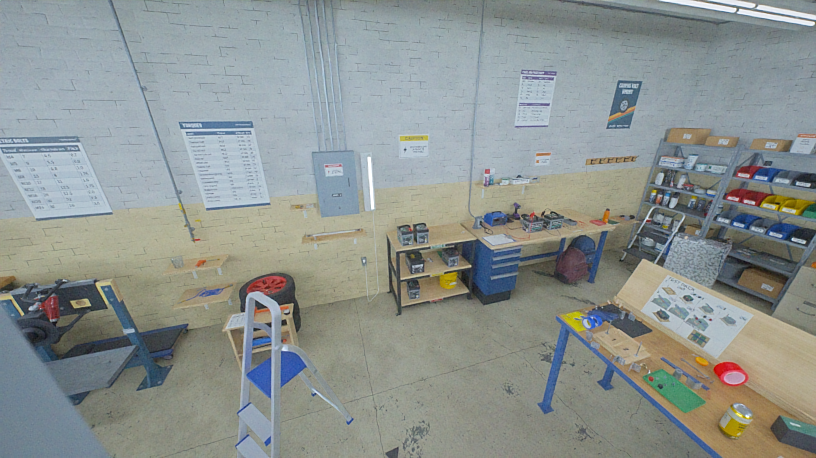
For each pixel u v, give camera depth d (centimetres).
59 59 203.0
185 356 271.2
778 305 316.9
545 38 311.5
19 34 193.0
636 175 438.1
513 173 363.9
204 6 216.7
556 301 349.9
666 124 418.3
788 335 137.0
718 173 370.9
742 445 117.0
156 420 214.8
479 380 246.8
